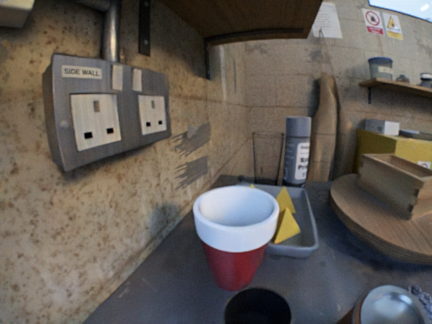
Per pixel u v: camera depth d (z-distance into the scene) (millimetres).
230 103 662
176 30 268
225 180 519
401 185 172
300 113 1008
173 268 209
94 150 117
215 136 506
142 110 165
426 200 132
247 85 1091
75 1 86
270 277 181
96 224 154
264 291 121
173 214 306
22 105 80
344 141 880
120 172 189
